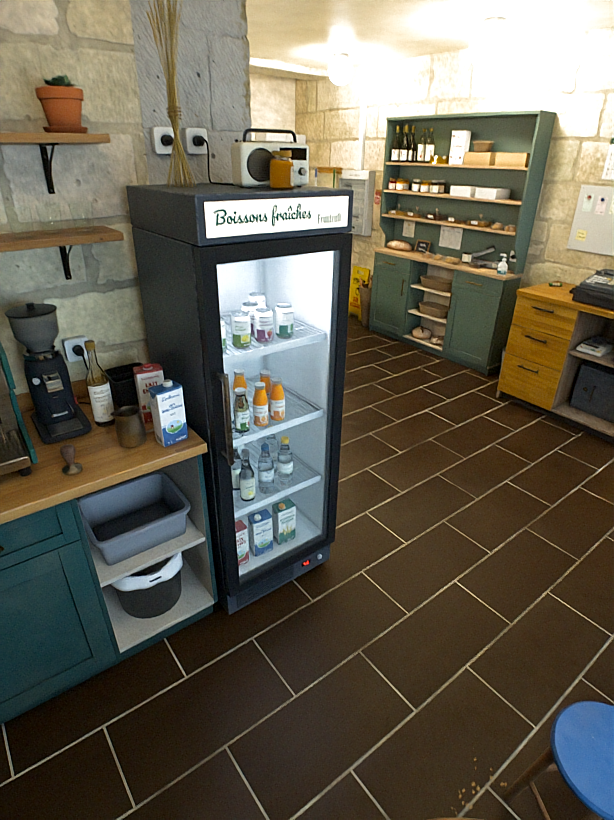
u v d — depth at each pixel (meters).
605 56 3.089
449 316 4.424
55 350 1.526
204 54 1.637
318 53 4.185
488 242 4.171
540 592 2.141
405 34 3.466
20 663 1.480
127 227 1.708
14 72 1.341
